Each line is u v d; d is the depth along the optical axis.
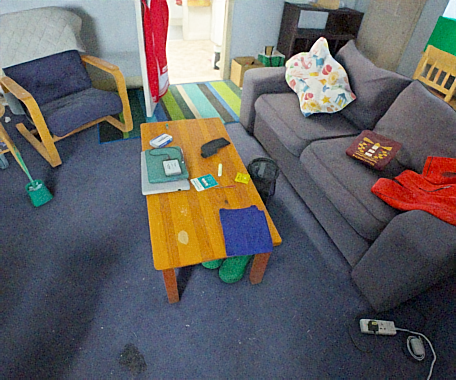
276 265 1.446
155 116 2.444
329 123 1.804
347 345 1.159
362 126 1.783
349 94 1.740
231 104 2.756
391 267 1.115
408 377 1.065
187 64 3.544
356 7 3.221
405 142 1.477
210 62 3.672
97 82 2.675
